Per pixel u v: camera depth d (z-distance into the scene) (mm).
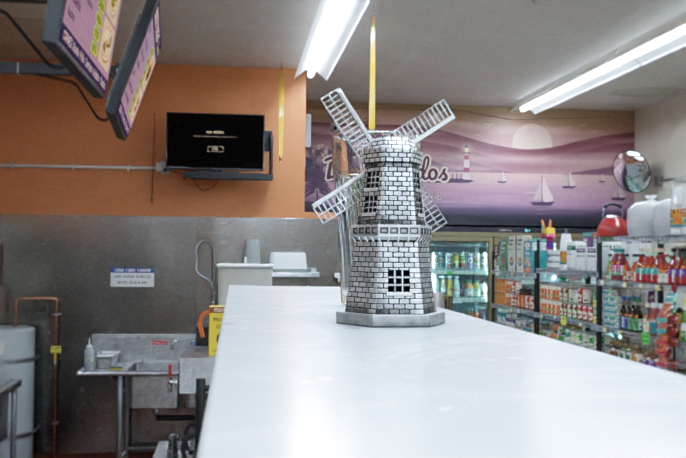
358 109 9414
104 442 7461
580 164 9691
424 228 628
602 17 5947
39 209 7447
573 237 9656
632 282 5360
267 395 313
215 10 5882
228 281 7619
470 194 9535
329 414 278
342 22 5874
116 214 7522
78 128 7503
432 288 640
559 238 9641
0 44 6934
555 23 6115
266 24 6230
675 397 319
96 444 7452
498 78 8056
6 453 6893
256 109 7686
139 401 6926
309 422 265
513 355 445
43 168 7460
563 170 9666
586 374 378
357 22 5633
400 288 665
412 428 257
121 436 6907
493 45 6782
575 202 9673
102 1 3052
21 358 6986
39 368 7414
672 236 5167
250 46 6906
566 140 9679
